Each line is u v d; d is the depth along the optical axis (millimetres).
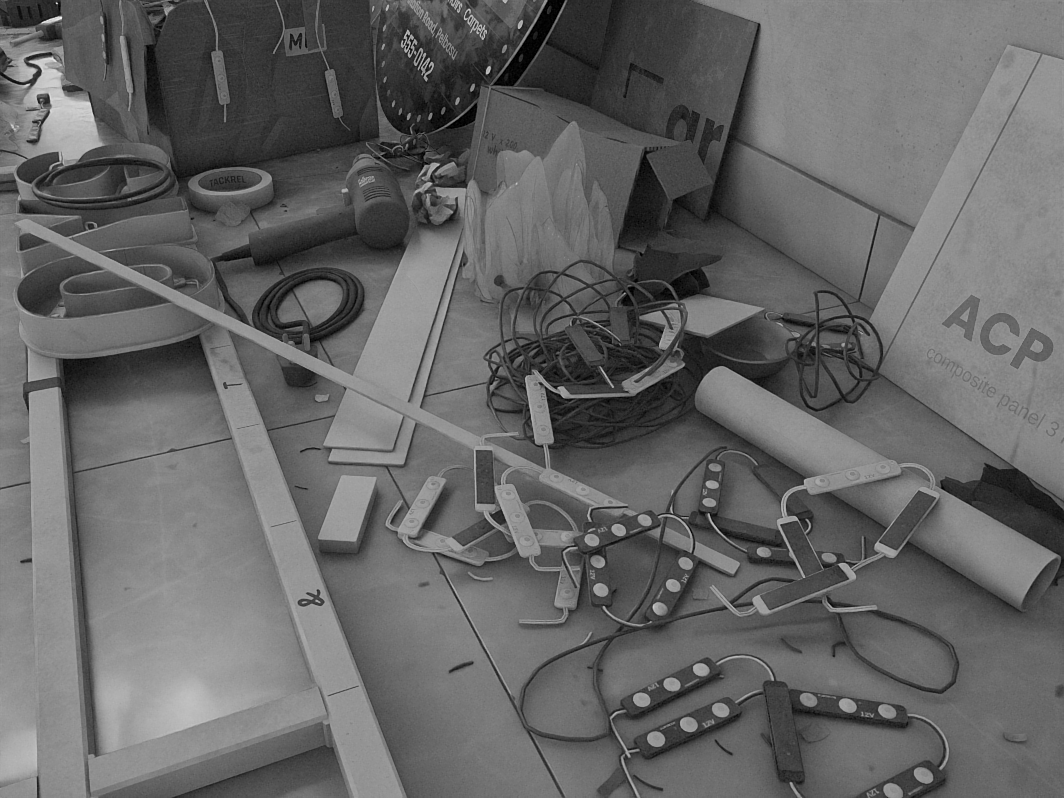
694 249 1010
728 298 1027
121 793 492
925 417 839
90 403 829
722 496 739
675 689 573
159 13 1388
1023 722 565
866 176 992
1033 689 586
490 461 718
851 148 1003
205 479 743
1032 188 778
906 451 795
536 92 1276
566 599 635
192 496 725
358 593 642
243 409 782
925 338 858
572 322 831
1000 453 789
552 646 607
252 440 745
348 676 551
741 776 530
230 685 575
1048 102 771
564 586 646
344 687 544
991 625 630
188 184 1213
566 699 572
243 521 702
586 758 537
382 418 809
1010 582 625
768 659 601
